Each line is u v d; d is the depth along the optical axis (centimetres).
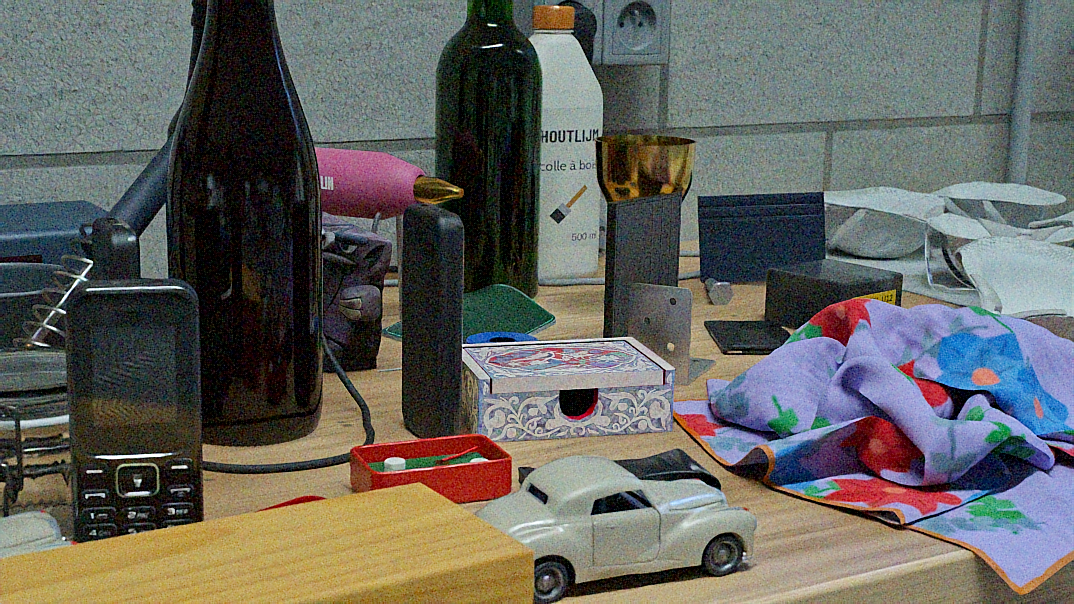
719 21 142.0
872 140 154.5
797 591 63.6
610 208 99.5
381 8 124.6
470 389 83.5
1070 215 135.0
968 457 73.9
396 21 125.5
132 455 61.5
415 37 126.7
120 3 113.9
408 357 83.0
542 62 119.8
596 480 62.5
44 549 59.0
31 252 99.7
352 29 123.7
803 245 123.1
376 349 96.0
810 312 108.5
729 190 146.4
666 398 84.4
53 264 100.6
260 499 73.0
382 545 57.3
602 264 132.1
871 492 74.3
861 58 151.7
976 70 160.0
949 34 157.1
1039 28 163.6
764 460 78.1
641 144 112.1
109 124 115.2
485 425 82.0
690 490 65.8
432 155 129.5
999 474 77.1
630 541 62.8
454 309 79.3
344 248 94.9
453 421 80.5
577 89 120.8
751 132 146.4
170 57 116.6
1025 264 109.2
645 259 102.5
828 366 86.2
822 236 122.8
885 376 77.9
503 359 85.5
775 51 146.1
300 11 121.2
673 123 141.6
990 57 160.7
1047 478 75.7
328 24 122.6
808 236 122.9
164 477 62.0
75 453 60.9
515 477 76.9
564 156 121.4
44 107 112.5
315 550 56.6
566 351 87.6
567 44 120.3
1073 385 85.8
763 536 69.6
